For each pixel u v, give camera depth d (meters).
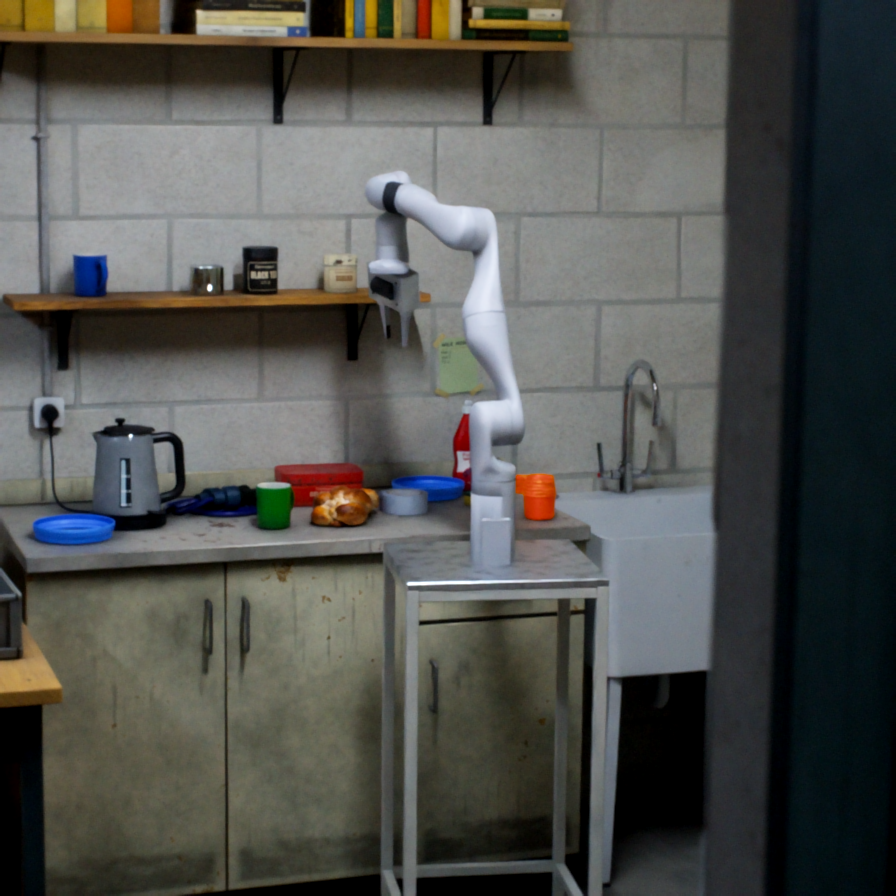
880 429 1.159
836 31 1.182
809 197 1.300
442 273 5.490
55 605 4.699
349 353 5.434
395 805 5.027
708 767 1.604
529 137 5.507
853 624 1.193
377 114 5.371
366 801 5.002
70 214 5.172
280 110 5.266
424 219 4.626
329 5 5.078
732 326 1.531
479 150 5.470
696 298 5.727
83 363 5.236
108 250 5.213
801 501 1.241
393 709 4.732
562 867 4.816
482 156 5.475
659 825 5.717
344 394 5.459
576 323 5.627
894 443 1.139
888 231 1.142
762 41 1.470
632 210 5.628
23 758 3.821
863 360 1.171
